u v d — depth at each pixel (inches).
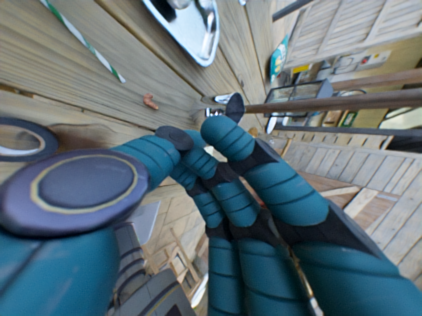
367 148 52.98
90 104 5.46
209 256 3.27
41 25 3.91
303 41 76.71
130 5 5.20
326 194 55.92
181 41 6.63
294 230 2.00
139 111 7.11
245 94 16.19
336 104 9.66
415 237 43.49
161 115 8.25
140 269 21.00
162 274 18.52
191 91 9.34
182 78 8.72
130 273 19.95
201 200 4.00
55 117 4.85
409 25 50.50
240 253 2.60
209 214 3.81
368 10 59.21
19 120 3.91
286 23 72.83
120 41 5.40
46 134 4.43
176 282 18.75
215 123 2.35
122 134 6.90
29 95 11.62
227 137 2.35
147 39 6.09
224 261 2.93
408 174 45.78
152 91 7.22
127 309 14.01
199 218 90.21
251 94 17.45
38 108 4.47
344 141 59.21
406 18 51.16
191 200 69.79
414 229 43.79
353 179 54.94
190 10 6.93
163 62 7.44
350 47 60.76
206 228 4.05
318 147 64.48
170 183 27.25
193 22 7.31
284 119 77.80
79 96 5.12
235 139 2.34
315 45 72.12
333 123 119.68
